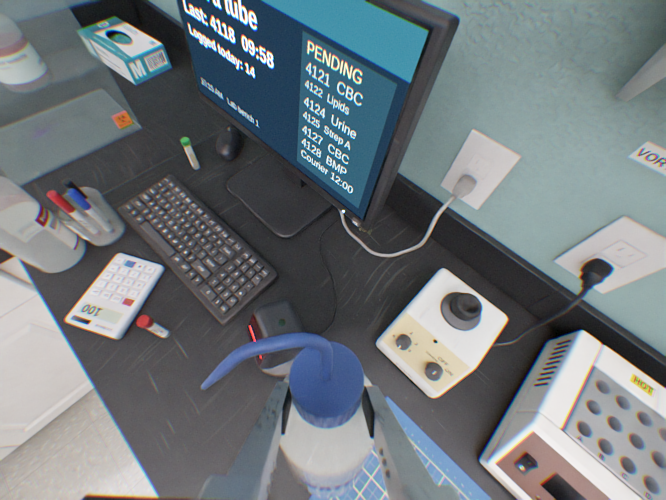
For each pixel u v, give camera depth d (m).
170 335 0.517
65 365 0.967
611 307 0.465
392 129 0.343
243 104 0.538
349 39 0.318
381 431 0.134
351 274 0.591
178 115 0.806
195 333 0.521
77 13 0.905
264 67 0.441
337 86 0.365
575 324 0.510
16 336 0.771
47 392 0.987
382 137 0.360
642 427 0.400
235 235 0.602
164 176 0.696
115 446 1.166
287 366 0.486
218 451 0.438
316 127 0.434
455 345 0.427
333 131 0.414
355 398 0.157
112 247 0.598
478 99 0.419
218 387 0.480
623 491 0.364
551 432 0.392
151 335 0.516
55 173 0.686
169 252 0.576
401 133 0.340
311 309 0.552
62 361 0.946
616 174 0.359
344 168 0.441
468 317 0.419
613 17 0.287
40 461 1.133
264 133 0.543
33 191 0.658
